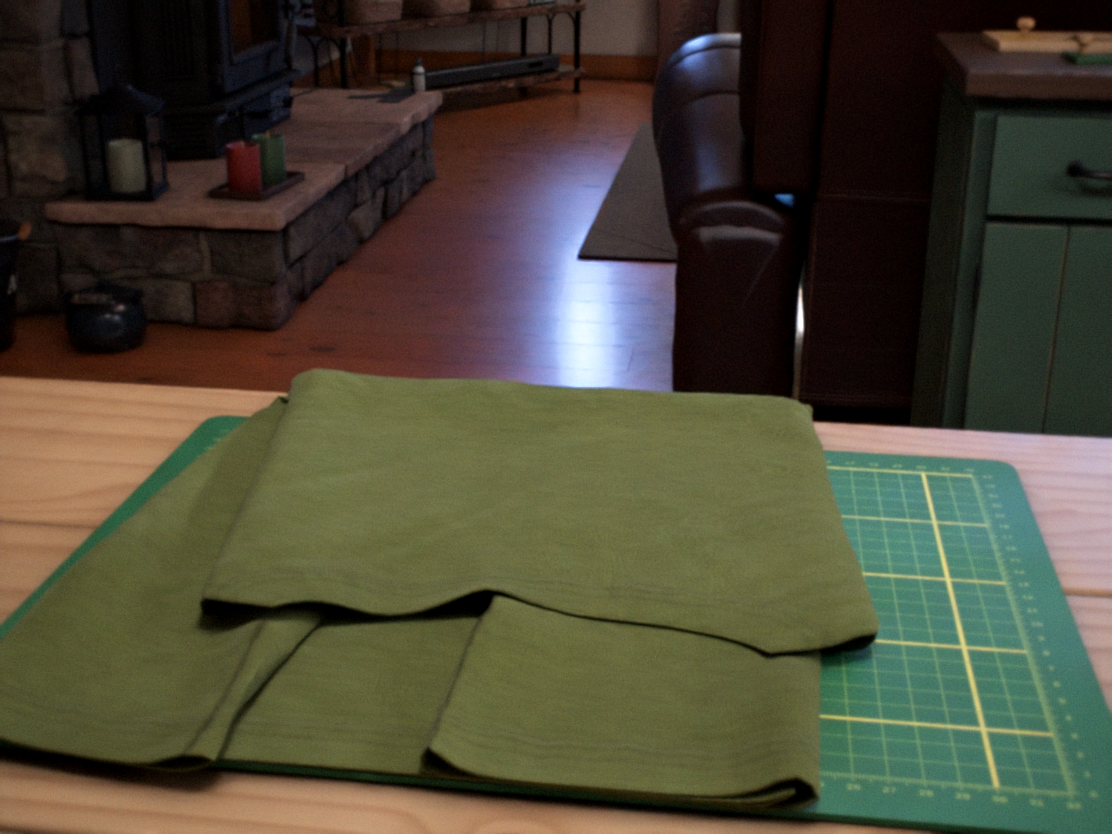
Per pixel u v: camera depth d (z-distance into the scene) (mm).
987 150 1904
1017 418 2000
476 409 666
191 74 3711
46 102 3246
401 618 510
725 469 613
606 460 620
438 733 430
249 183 3362
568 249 4041
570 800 423
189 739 428
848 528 587
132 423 694
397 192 4369
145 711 450
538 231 4226
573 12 6932
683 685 467
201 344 3248
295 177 3496
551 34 6617
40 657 473
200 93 3737
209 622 502
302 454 602
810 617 498
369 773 429
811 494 592
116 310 3159
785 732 430
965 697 470
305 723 449
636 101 6398
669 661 481
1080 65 1880
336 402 659
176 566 537
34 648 475
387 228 4244
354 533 553
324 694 464
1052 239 1912
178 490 587
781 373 2746
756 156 2572
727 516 573
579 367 3127
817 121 2518
